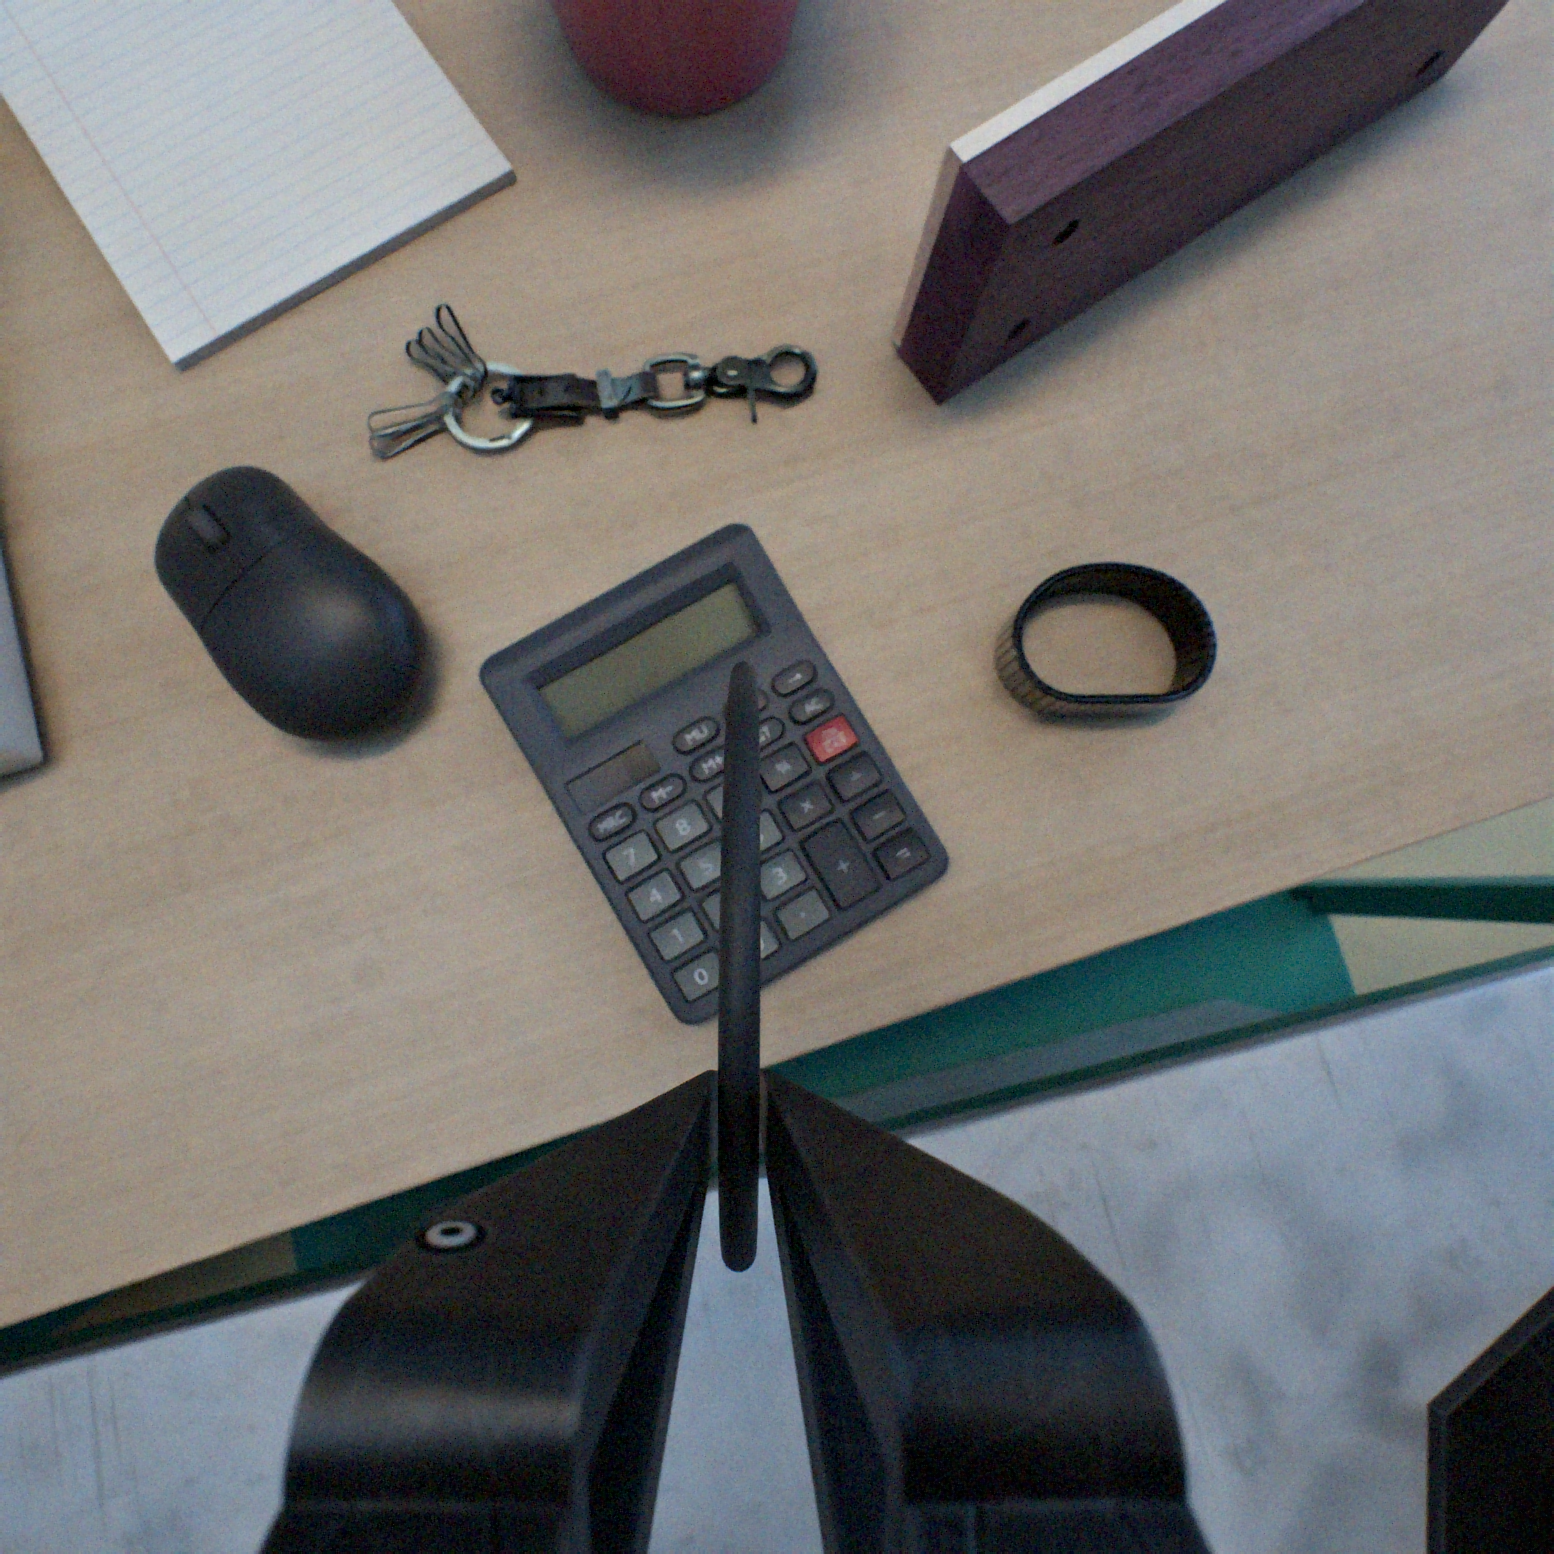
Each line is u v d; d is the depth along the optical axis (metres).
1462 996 0.395
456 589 0.313
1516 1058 0.391
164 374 0.326
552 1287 0.067
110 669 0.308
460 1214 0.079
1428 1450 0.365
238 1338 0.370
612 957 0.293
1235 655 0.311
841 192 0.339
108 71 0.339
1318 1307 0.374
